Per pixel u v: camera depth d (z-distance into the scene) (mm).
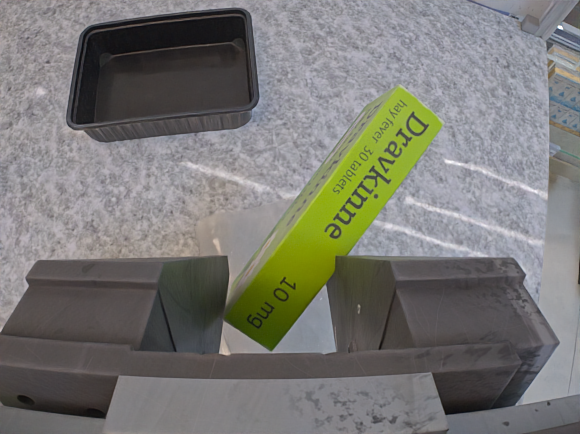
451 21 462
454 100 421
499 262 68
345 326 112
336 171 129
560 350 1072
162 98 400
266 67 420
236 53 423
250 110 351
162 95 401
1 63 409
